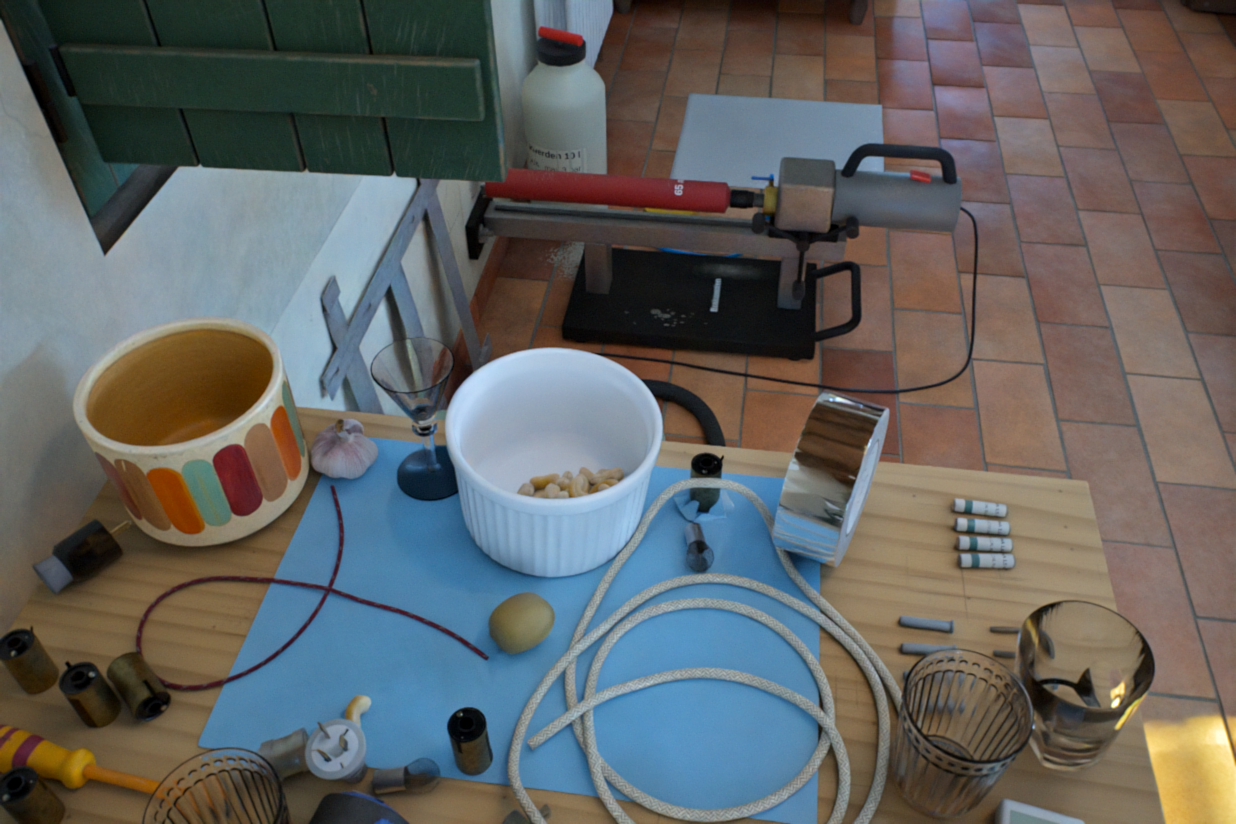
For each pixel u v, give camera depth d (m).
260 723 0.761
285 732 0.756
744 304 2.293
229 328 0.888
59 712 0.771
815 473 0.773
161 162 0.937
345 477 0.916
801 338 2.209
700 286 2.340
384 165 0.913
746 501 0.905
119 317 1.004
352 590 0.844
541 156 2.408
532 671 0.787
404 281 1.764
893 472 0.928
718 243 2.186
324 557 0.868
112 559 0.856
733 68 3.182
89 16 0.845
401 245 1.750
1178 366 2.204
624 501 0.803
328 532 0.887
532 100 2.325
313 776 0.733
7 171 0.836
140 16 0.840
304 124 0.893
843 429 0.780
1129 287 2.401
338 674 0.789
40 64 0.885
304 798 0.722
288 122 0.893
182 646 0.810
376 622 0.822
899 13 3.440
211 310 1.175
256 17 0.830
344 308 1.562
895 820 0.705
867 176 2.055
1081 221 2.586
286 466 0.868
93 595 0.846
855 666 0.789
